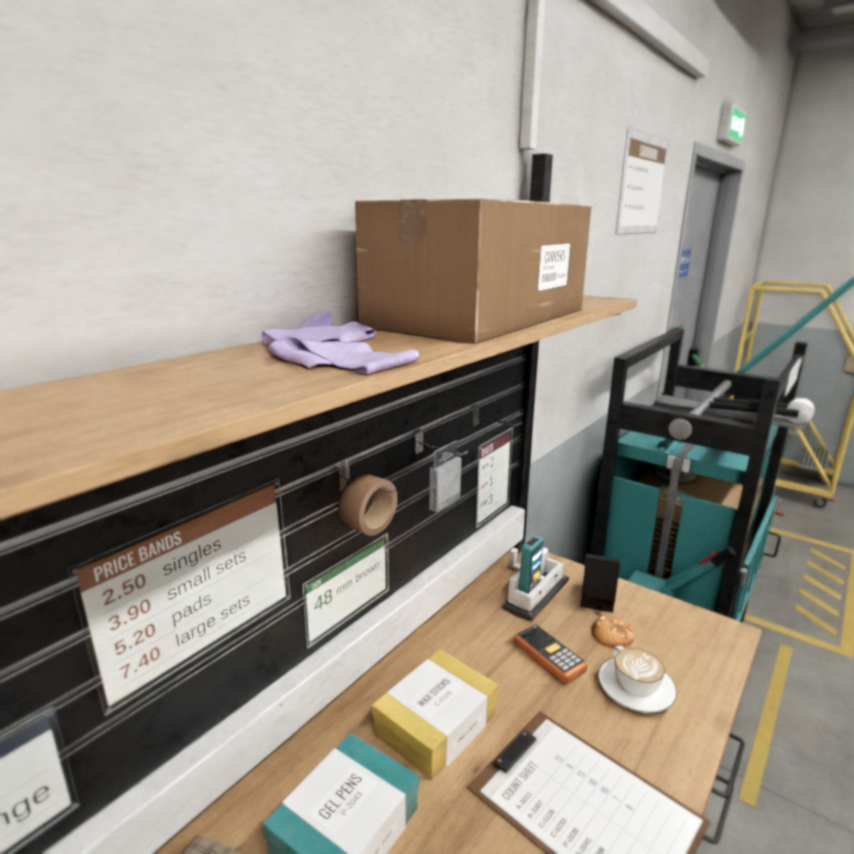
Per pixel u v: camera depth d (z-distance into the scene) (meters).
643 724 1.141
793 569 3.245
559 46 1.413
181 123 0.729
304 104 0.868
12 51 0.582
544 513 1.973
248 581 0.916
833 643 2.678
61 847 0.760
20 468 0.423
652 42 1.824
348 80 0.924
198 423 0.518
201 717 0.900
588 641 1.364
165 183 0.729
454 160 1.182
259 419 0.547
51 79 0.612
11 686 0.665
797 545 3.485
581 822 0.949
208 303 0.811
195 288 0.791
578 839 0.922
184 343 0.795
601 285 1.951
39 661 0.684
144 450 0.463
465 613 1.458
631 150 1.901
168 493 0.773
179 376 0.670
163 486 0.780
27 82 0.596
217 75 0.753
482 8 1.151
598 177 1.751
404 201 0.854
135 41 0.668
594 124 1.655
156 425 0.512
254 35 0.782
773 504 2.313
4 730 0.669
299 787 0.928
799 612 2.888
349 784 0.933
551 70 1.407
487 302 0.853
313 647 1.079
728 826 1.865
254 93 0.800
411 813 0.957
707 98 2.454
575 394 1.971
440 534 1.361
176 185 0.741
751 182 3.512
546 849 0.909
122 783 0.811
